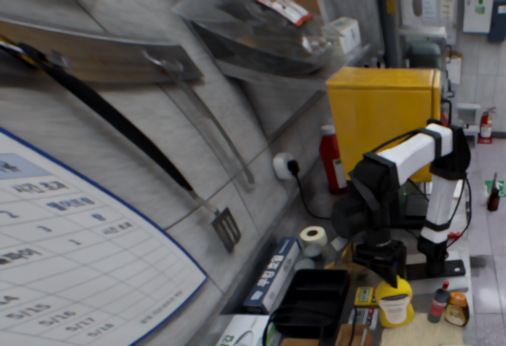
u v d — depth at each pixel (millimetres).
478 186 3242
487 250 2499
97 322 556
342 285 904
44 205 527
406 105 851
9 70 554
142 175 628
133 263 582
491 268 2347
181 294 651
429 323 858
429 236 857
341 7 1715
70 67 558
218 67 818
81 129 588
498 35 3312
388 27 3282
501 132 4151
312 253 1055
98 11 661
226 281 807
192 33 788
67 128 579
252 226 917
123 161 612
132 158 622
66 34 606
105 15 667
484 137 4035
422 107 855
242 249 872
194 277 679
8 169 517
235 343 760
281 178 1052
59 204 534
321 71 890
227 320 784
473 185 3254
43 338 527
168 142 674
